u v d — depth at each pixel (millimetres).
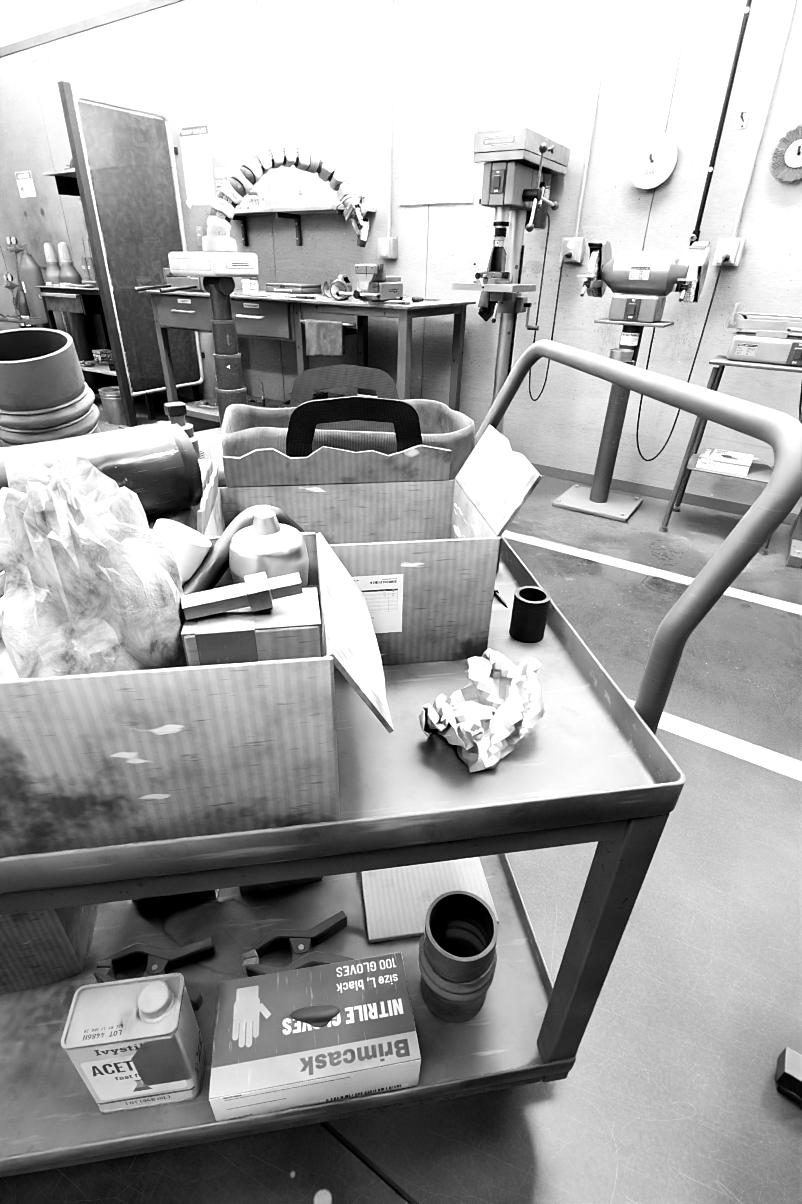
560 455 3324
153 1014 608
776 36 2181
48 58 4177
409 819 430
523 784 502
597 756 532
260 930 866
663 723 1574
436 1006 760
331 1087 666
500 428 3144
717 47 2283
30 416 686
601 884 542
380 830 432
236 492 705
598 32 2463
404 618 618
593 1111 842
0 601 389
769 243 2445
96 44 3900
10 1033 741
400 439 732
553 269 2945
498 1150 802
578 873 1179
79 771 383
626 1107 846
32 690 347
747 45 2234
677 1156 799
